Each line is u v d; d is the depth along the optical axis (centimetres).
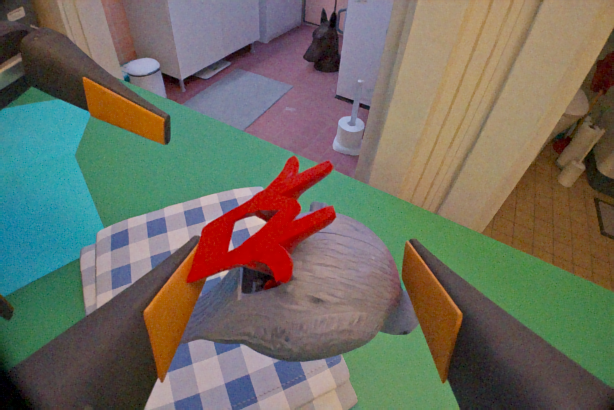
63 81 14.4
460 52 39.3
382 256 10.3
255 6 233.6
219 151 53.5
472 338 6.9
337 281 9.1
